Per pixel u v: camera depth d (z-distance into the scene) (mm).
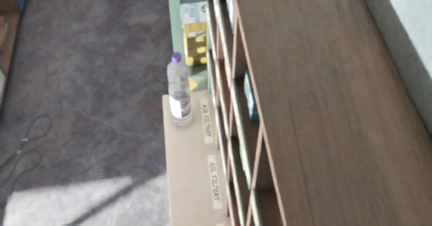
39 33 2896
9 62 2621
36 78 2670
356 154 551
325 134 569
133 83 2650
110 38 2872
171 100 1415
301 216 503
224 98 1060
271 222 697
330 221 500
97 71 2705
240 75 849
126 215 2160
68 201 2202
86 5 3059
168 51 2806
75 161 2335
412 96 606
